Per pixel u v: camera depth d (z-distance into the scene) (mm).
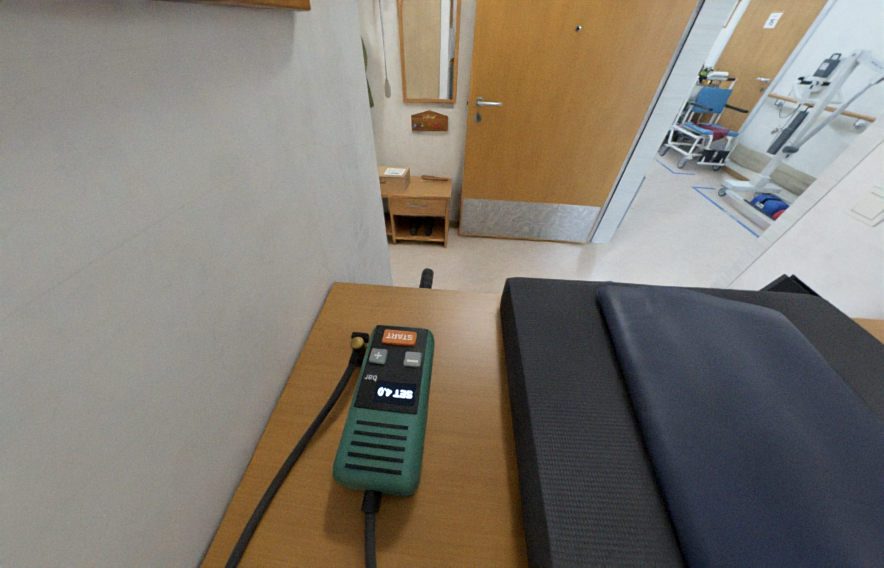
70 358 116
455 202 2270
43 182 104
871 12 2160
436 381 291
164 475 162
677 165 3521
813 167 2541
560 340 257
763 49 3011
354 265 495
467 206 2112
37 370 106
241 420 229
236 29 193
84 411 122
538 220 2130
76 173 114
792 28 2724
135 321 143
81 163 116
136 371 145
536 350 249
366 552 179
